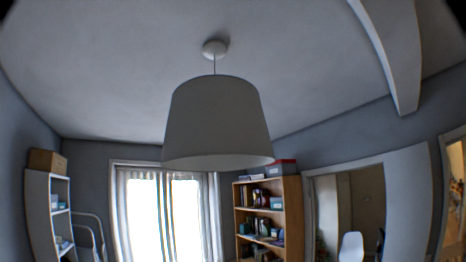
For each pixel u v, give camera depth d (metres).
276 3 0.348
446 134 0.339
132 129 1.223
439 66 0.274
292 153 1.602
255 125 0.348
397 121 0.722
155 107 0.932
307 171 1.411
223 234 1.870
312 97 0.917
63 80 0.471
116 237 1.281
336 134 1.190
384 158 0.572
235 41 0.512
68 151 1.161
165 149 0.348
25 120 0.462
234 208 1.901
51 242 0.475
